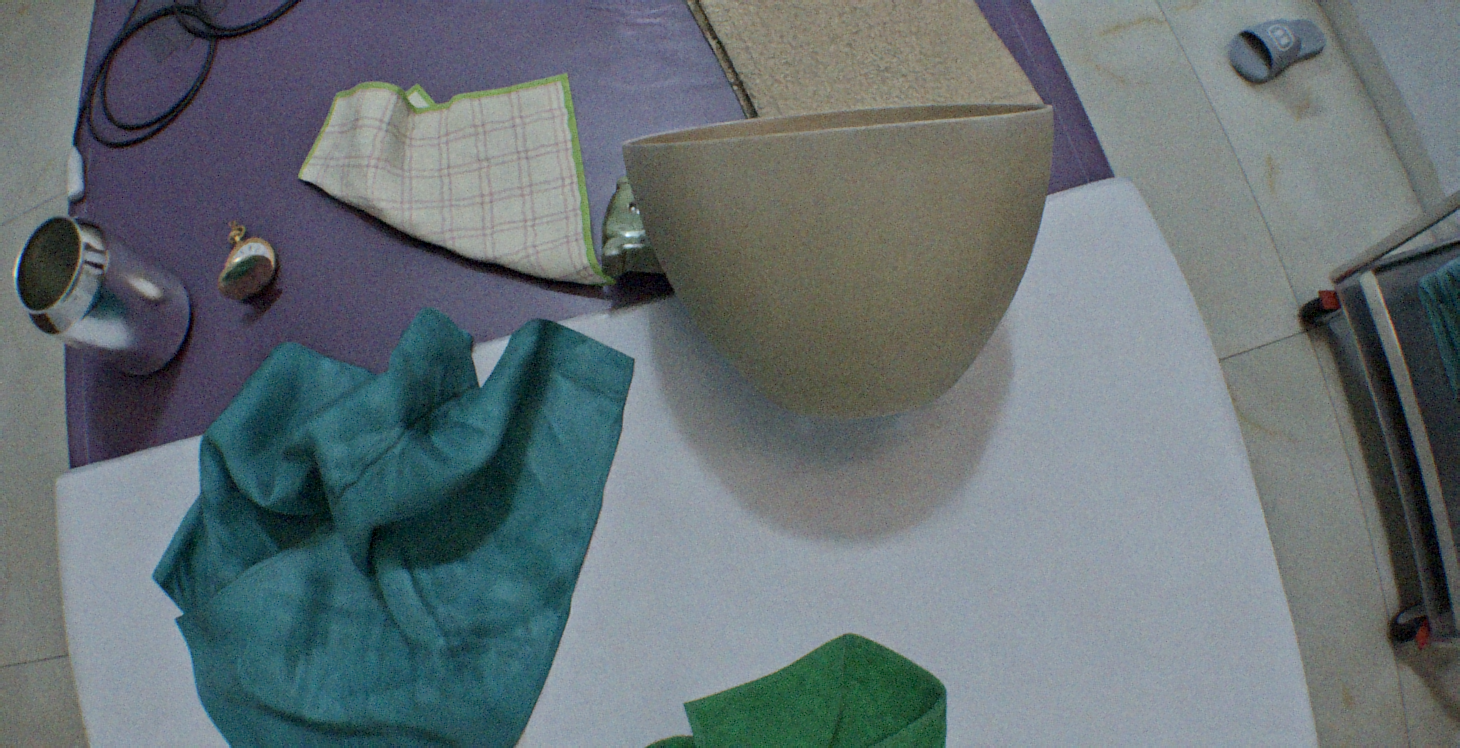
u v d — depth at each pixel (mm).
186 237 469
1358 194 1269
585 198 475
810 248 299
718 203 304
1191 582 432
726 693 413
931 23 497
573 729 409
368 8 510
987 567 434
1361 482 1145
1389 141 1303
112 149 484
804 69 486
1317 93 1316
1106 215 477
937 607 429
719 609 426
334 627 406
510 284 466
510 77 497
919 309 314
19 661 1009
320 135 484
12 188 1206
